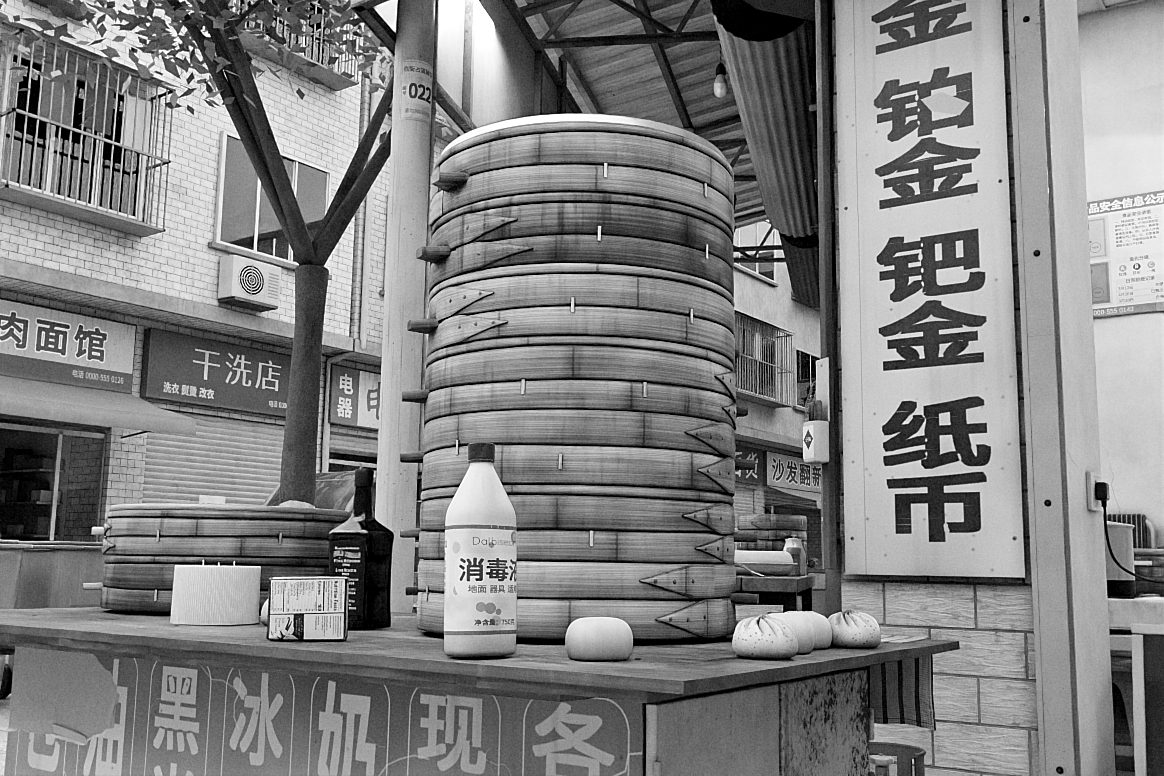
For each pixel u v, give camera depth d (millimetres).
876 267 2603
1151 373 4783
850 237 2650
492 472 1409
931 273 2525
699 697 1431
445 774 1514
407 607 3183
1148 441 4756
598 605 1612
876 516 2526
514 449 1660
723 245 1832
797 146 4436
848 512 2565
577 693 1221
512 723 1461
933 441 2474
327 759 1645
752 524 3365
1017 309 2430
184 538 2249
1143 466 4755
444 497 1743
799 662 1382
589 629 1347
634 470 1651
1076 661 2299
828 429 2592
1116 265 4908
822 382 2631
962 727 2383
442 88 3833
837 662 1446
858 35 2706
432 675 1346
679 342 1720
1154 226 4839
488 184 1746
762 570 2868
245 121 7636
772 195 5078
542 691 1243
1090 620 2428
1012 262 2427
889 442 2531
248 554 2267
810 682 1696
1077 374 2500
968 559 2398
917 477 2484
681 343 1727
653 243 1715
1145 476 4745
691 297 1741
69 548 6286
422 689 1557
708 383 1755
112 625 1912
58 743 2042
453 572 1361
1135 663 2300
